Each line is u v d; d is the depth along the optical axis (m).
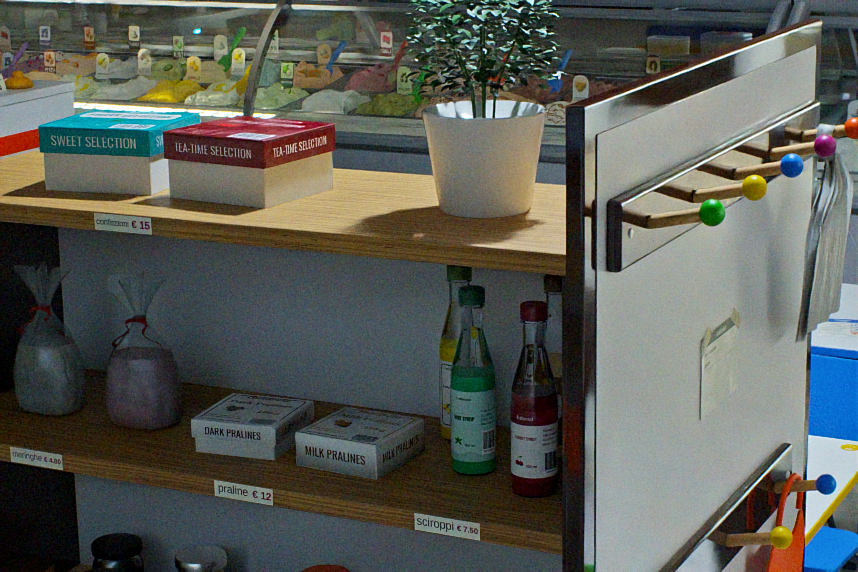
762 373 2.583
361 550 2.638
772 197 2.548
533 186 2.230
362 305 2.547
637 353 2.115
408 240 2.092
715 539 2.398
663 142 2.129
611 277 2.018
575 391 1.982
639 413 2.139
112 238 2.717
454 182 2.195
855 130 2.549
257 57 7.414
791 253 2.661
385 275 2.519
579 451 1.996
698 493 2.369
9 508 2.717
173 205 2.309
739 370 2.482
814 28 2.667
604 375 2.026
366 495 2.237
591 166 1.940
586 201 1.936
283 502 2.267
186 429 2.497
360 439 2.302
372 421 2.371
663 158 2.134
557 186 2.383
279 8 7.521
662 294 2.174
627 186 2.036
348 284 2.549
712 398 2.379
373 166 7.131
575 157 1.922
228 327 2.657
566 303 1.965
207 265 2.650
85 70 8.614
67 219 2.307
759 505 2.570
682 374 2.267
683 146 2.193
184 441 2.448
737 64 2.357
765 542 2.415
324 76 8.099
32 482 2.760
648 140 2.083
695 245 2.267
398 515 2.195
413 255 2.093
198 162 2.321
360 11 8.106
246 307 2.635
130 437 2.469
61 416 2.564
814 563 3.728
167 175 2.416
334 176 2.481
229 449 2.388
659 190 2.082
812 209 2.558
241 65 8.110
